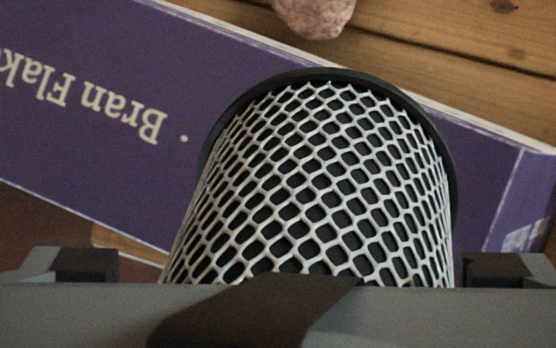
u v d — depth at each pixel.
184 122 0.380
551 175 0.486
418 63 0.635
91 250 0.221
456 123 0.358
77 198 0.388
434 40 0.634
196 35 0.381
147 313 0.163
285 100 0.299
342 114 0.287
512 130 0.620
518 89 0.621
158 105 0.383
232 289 0.152
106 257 0.219
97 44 0.390
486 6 0.628
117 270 0.225
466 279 0.220
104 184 0.386
